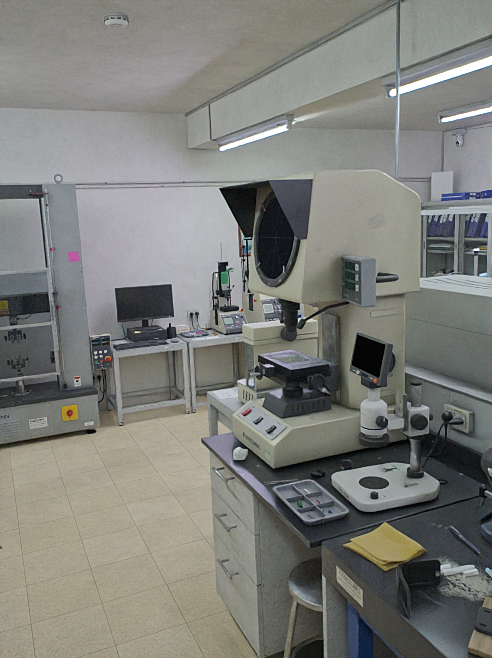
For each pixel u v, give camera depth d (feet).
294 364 7.167
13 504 12.109
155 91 14.373
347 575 5.019
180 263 18.191
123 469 13.575
